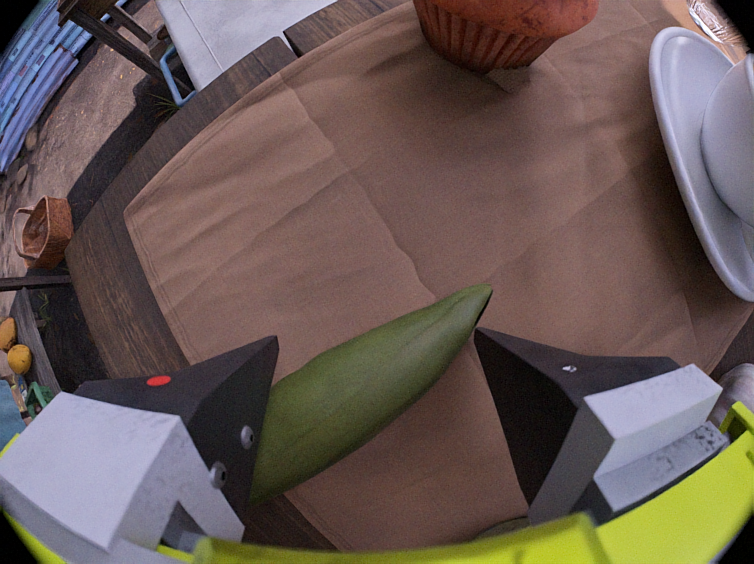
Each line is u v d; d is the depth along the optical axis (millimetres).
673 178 102
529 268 111
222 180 121
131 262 128
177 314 125
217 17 326
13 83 772
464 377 116
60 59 978
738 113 53
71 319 1171
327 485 123
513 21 64
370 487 121
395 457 119
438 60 110
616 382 51
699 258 102
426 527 119
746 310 98
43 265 1028
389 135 114
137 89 1083
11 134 1034
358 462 121
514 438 72
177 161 123
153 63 764
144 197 125
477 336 105
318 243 118
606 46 102
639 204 105
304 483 124
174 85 354
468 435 116
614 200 105
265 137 118
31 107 1050
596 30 102
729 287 80
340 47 114
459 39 88
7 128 972
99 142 1114
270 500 127
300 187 118
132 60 682
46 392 837
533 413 63
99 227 130
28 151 1204
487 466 116
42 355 829
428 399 117
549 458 54
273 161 118
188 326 125
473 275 113
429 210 114
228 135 120
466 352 115
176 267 124
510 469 115
